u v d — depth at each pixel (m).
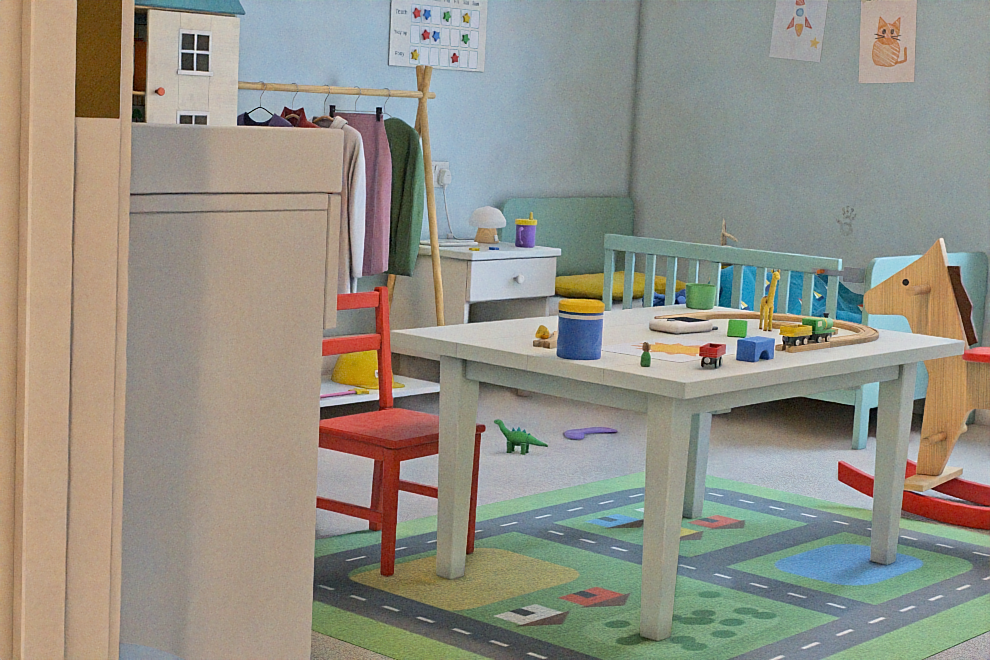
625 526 4.036
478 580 3.517
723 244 6.065
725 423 5.477
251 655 1.887
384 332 3.817
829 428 5.482
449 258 5.483
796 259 5.217
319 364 1.909
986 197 5.664
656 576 3.158
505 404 5.619
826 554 3.870
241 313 1.816
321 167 1.876
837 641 3.228
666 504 3.130
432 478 4.466
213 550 1.828
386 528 3.494
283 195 1.840
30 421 1.062
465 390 3.458
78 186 1.081
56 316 1.067
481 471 4.580
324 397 5.059
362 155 5.012
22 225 1.049
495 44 5.956
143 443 1.741
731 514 4.211
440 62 5.755
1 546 1.072
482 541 3.831
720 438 5.219
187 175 1.741
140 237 1.707
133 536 1.746
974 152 5.682
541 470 4.631
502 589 3.460
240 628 1.870
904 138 5.846
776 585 3.593
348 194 5.057
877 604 3.490
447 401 3.471
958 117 5.712
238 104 5.142
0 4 1.025
